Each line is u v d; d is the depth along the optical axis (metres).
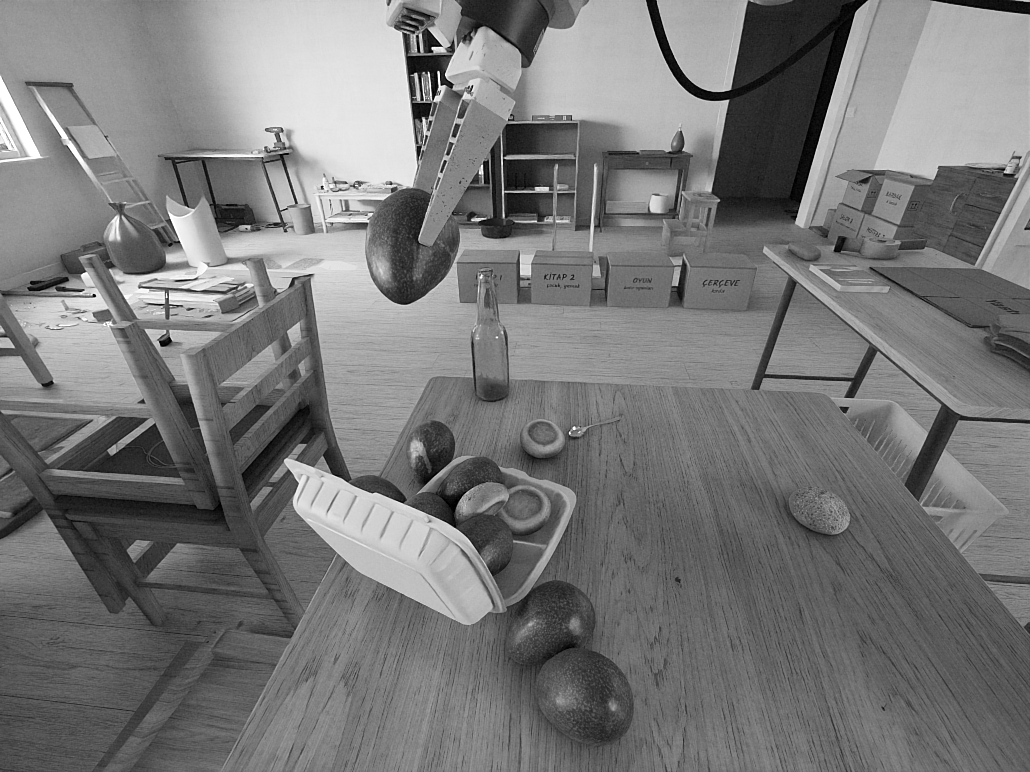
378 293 3.597
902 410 1.710
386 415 2.199
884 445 1.776
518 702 0.457
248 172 5.535
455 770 0.411
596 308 3.288
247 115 5.212
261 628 1.315
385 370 2.567
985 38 3.583
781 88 6.097
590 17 4.448
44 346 2.875
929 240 3.495
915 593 0.551
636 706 0.452
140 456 1.178
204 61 4.979
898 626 0.517
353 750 0.425
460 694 0.464
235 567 1.489
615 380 2.446
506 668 0.484
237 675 1.158
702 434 0.816
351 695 0.464
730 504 0.675
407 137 5.158
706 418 0.856
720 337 2.868
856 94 4.542
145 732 1.018
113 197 4.602
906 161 4.377
